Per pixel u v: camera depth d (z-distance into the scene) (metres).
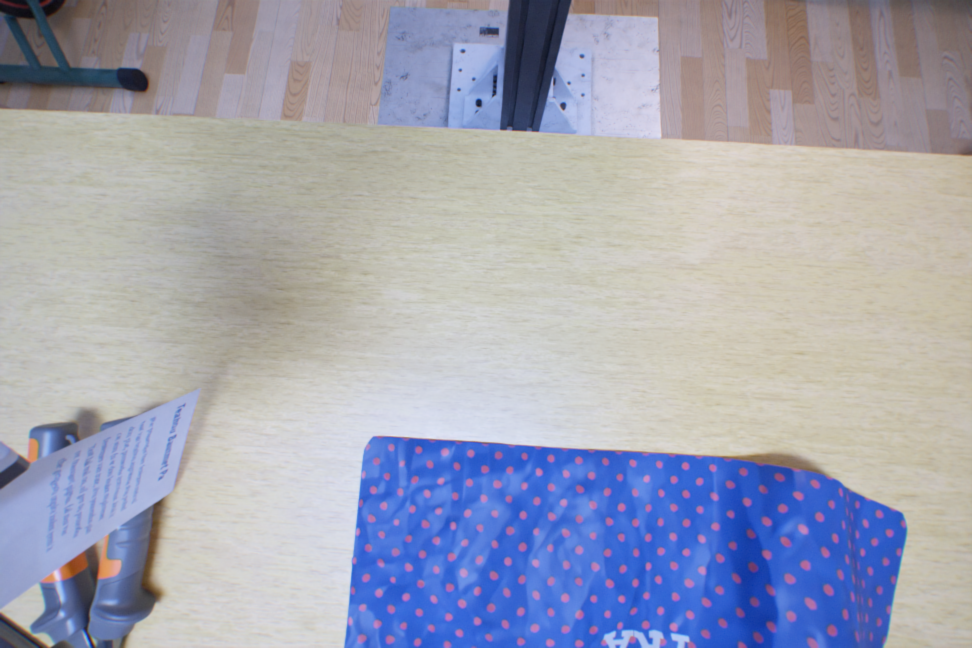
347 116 1.124
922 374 0.245
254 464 0.240
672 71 1.139
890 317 0.251
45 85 1.151
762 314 0.252
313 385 0.247
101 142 0.276
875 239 0.260
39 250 0.263
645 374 0.247
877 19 1.163
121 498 0.196
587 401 0.244
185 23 1.181
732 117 1.113
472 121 0.557
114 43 1.172
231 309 0.256
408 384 0.247
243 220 0.266
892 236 0.260
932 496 0.233
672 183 0.267
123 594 0.211
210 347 0.252
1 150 0.276
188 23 1.181
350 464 0.239
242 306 0.256
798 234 0.261
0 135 0.278
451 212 0.265
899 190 0.265
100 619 0.205
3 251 0.264
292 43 1.166
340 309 0.255
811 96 1.123
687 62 1.144
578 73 0.593
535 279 0.257
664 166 0.269
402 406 0.245
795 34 1.157
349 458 0.240
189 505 0.236
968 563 0.227
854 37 1.154
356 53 1.158
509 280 0.257
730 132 1.106
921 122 1.107
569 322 0.252
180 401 0.203
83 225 0.266
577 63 0.595
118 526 0.203
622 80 0.601
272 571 0.230
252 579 0.229
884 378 0.245
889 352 0.247
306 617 0.225
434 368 0.248
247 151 0.274
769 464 0.237
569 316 0.253
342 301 0.256
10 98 1.145
